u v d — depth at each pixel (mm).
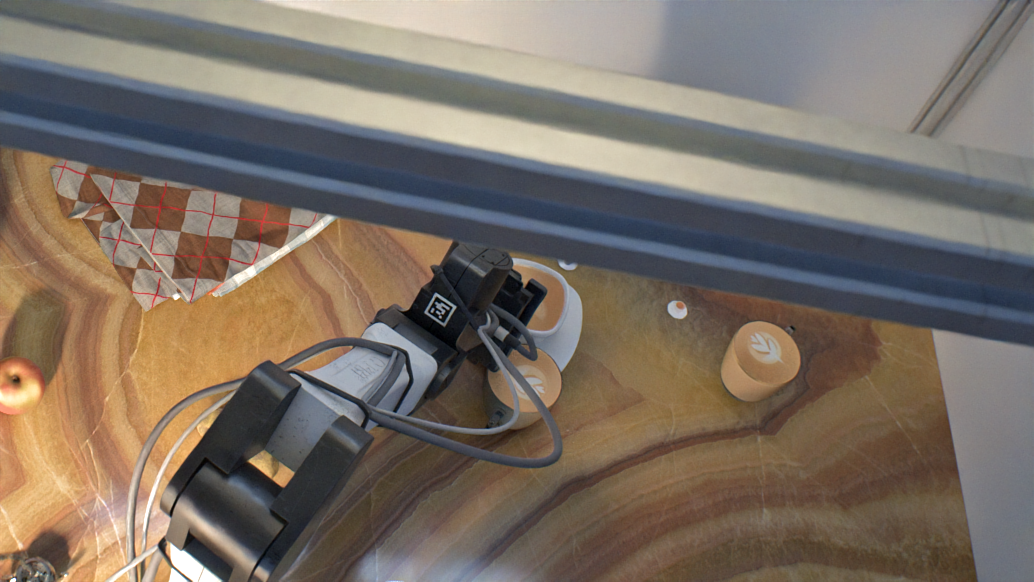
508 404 1096
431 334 915
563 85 216
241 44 220
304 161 221
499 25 1414
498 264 936
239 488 688
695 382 1214
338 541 1058
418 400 873
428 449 1134
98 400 1137
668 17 1350
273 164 219
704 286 220
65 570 1010
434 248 1311
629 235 215
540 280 1221
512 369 883
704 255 214
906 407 1209
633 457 1145
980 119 1271
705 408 1192
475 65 217
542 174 203
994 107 1244
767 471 1143
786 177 205
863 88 1370
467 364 1208
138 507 1062
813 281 213
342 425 693
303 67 221
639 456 1146
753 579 1058
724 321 1273
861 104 1391
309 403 720
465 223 218
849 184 214
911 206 203
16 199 1300
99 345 1181
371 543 1059
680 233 217
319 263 1281
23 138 225
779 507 1115
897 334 1279
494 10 1397
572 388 1197
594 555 1067
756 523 1101
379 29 222
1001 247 198
